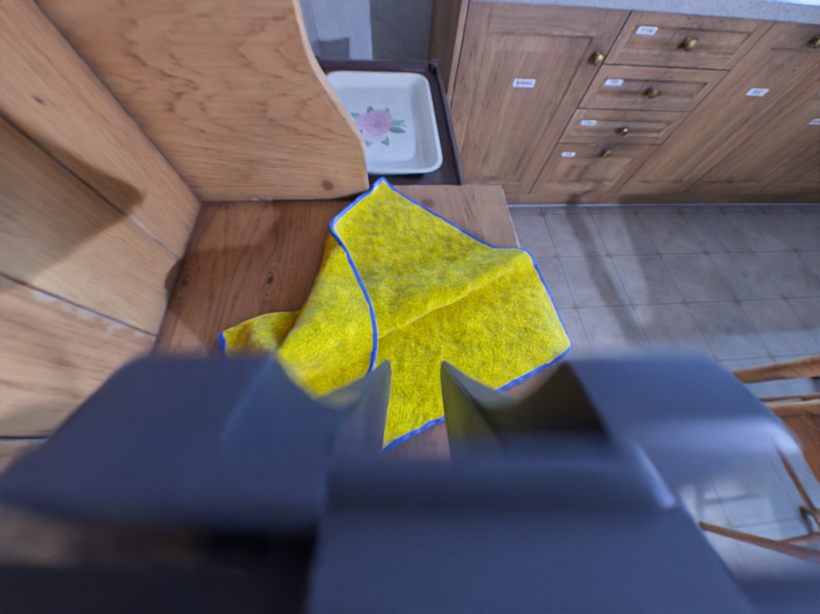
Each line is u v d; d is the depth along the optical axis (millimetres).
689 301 1375
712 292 1406
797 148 1268
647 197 1597
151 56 222
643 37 850
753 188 1493
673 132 1155
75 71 213
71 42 210
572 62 904
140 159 270
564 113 1054
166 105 256
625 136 1159
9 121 174
